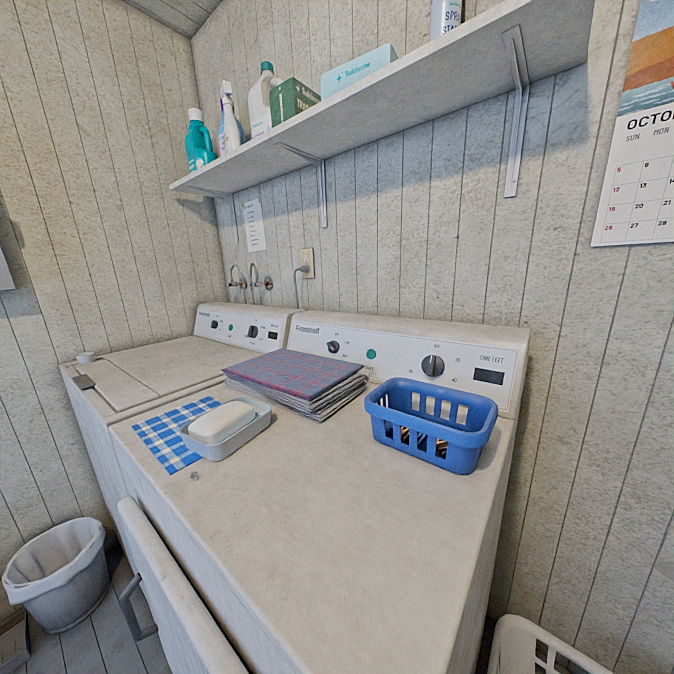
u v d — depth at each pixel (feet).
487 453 1.471
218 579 1.034
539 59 1.665
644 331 1.842
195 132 3.636
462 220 2.365
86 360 3.322
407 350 2.247
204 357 3.276
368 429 1.736
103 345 3.734
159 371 2.878
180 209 4.242
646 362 1.871
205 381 2.640
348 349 2.610
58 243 3.265
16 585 2.867
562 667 2.738
